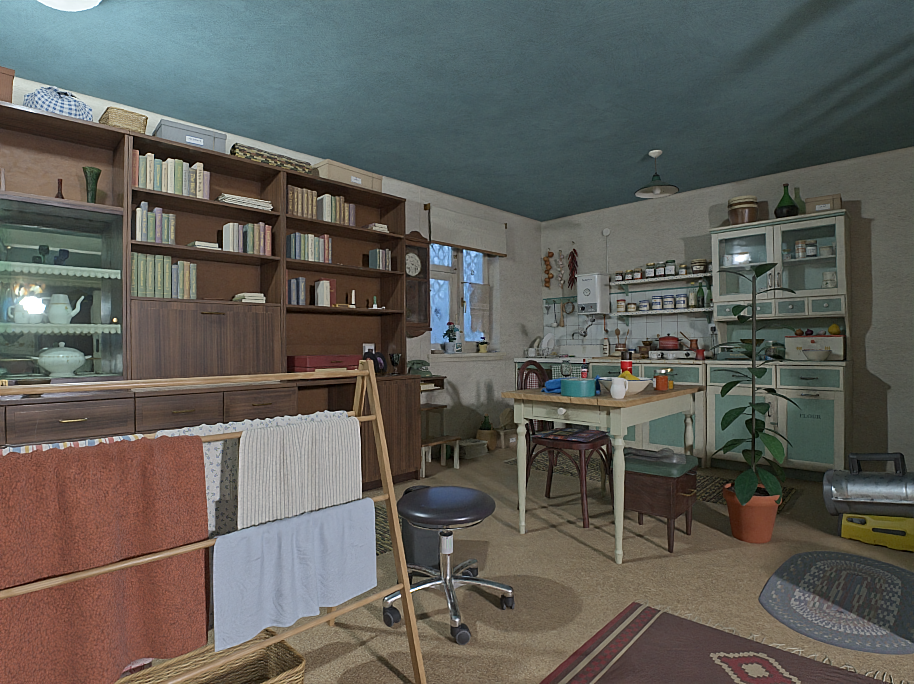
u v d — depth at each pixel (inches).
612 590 77.98
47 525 37.17
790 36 84.61
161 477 42.32
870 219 139.97
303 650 62.79
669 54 91.35
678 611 71.04
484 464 164.07
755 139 129.90
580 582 80.96
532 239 217.65
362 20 81.25
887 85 99.86
